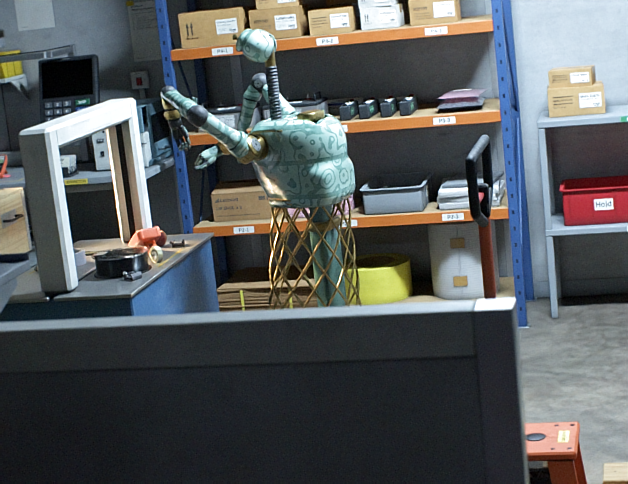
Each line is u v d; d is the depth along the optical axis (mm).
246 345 1753
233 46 6220
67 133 4408
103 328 1794
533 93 6473
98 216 7125
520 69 6461
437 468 1732
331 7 6385
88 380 1816
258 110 6505
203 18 6280
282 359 1746
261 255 6967
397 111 6384
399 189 6227
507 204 6180
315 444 1762
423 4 6068
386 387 1723
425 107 6422
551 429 3811
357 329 1714
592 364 5570
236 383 1768
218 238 6942
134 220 5058
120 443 1827
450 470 1729
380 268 6403
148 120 6490
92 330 1798
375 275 6395
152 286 4488
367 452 1749
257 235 6947
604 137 6444
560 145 6501
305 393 1749
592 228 6165
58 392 1830
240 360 1759
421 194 6220
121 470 1836
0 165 6710
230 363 1764
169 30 6302
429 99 6593
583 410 5048
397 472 1746
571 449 3645
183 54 6282
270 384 1757
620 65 6351
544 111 6443
